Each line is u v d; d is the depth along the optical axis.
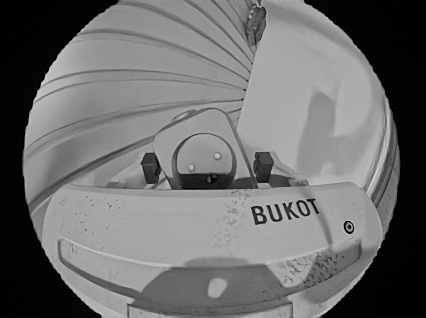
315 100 0.512
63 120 0.077
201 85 0.256
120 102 0.126
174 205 0.071
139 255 0.051
